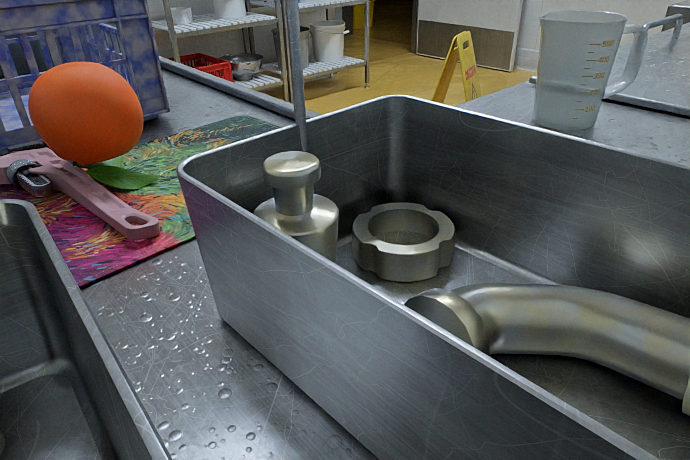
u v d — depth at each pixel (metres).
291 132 0.342
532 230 0.351
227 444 0.257
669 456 0.240
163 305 0.353
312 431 0.262
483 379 0.157
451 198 0.395
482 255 0.386
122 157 0.563
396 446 0.222
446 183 0.394
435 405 0.184
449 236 0.368
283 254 0.224
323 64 3.781
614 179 0.299
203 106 0.750
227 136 0.631
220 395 0.284
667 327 0.253
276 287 0.245
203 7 3.430
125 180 0.507
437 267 0.363
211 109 0.737
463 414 0.173
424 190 0.413
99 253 0.408
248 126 0.661
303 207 0.297
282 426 0.265
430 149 0.394
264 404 0.278
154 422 0.269
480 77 4.192
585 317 0.273
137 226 0.415
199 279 0.379
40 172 0.494
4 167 0.499
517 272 0.367
